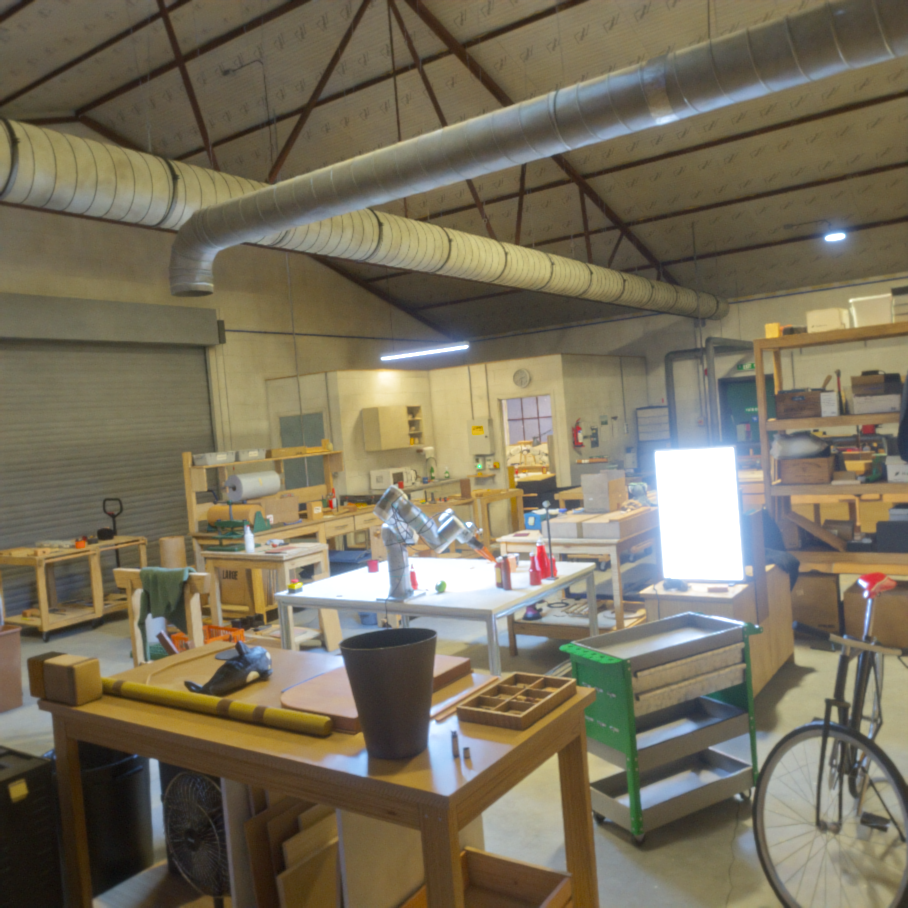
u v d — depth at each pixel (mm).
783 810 3533
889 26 2316
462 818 2022
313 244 5451
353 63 8539
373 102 9147
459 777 2024
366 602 4897
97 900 3054
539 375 11830
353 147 10051
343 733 2382
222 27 8003
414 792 1988
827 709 2819
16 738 5245
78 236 9739
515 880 2577
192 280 4122
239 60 8659
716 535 4749
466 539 4748
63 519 9367
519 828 3568
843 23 2369
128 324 9884
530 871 2544
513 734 2268
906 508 5675
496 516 12420
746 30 2544
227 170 10842
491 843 3462
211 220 3945
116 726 2687
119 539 8719
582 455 12014
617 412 13104
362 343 13803
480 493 10070
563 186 10475
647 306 10301
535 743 2270
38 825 2753
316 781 2221
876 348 12144
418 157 3238
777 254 11706
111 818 3217
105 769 3187
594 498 6223
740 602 4535
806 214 10595
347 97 9103
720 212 10743
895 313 5555
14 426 8979
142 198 4329
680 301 10958
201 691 2774
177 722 2595
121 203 4263
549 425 15405
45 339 9137
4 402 8913
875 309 5823
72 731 2895
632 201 10674
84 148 4059
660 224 11185
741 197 10364
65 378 9491
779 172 9745
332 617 6771
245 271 11804
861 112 8560
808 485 5827
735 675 3567
